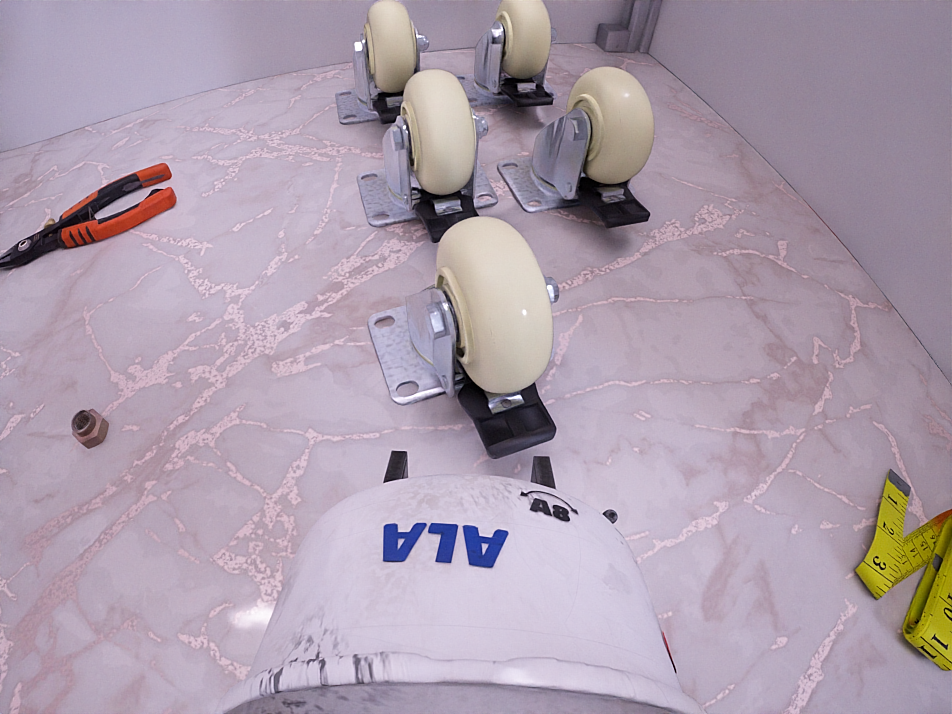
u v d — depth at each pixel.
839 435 0.257
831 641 0.195
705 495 0.237
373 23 0.317
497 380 0.191
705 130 0.430
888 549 0.206
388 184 0.333
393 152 0.303
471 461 0.243
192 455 0.235
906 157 0.277
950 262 0.266
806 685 0.184
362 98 0.400
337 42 0.450
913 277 0.296
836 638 0.195
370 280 0.304
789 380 0.277
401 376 0.264
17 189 0.359
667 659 0.071
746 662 0.192
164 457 0.234
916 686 0.182
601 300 0.303
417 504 0.088
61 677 0.169
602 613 0.071
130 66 0.387
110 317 0.281
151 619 0.189
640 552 0.221
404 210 0.336
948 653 0.177
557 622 0.066
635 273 0.317
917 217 0.282
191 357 0.267
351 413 0.254
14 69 0.346
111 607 0.189
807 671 0.188
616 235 0.337
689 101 0.461
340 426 0.249
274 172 0.362
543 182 0.350
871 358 0.290
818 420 0.263
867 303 0.319
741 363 0.282
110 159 0.378
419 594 0.069
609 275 0.315
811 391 0.273
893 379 0.282
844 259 0.343
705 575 0.215
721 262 0.329
